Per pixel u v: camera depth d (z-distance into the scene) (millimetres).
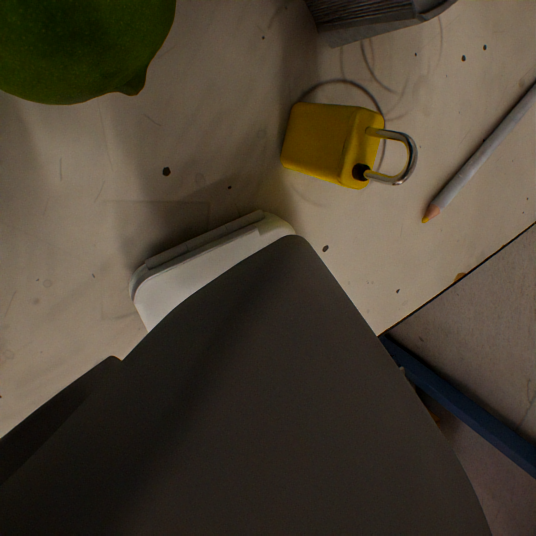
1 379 162
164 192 165
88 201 152
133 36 93
